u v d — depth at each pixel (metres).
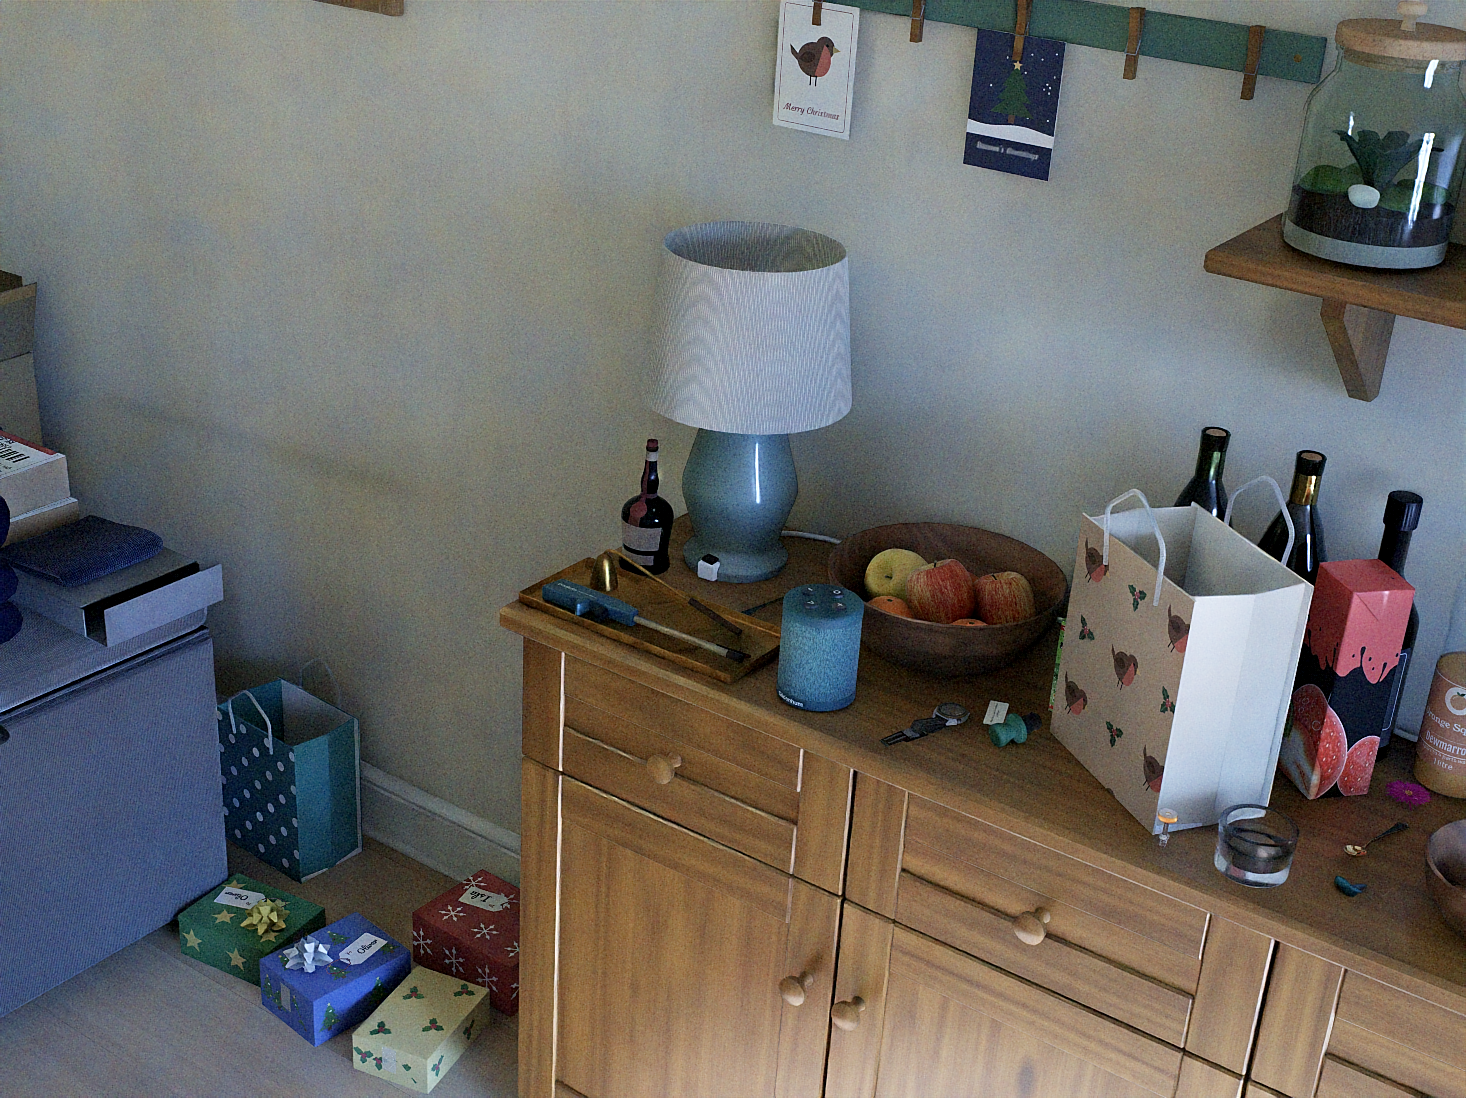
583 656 2.076
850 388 2.164
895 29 2.098
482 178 2.524
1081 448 2.132
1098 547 1.820
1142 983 1.806
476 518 2.744
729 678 1.996
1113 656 1.814
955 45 2.062
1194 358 2.018
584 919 2.257
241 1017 2.670
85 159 3.000
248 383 2.945
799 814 1.993
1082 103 1.998
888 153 2.154
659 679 2.020
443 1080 2.577
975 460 2.219
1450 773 1.861
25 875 2.528
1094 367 2.090
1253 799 1.821
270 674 3.156
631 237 2.410
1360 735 1.836
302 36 2.633
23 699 2.439
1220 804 1.797
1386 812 1.844
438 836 3.011
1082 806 1.821
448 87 2.507
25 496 2.686
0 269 3.230
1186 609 1.689
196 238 2.905
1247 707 1.758
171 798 2.709
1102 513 2.143
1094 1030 1.858
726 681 1.999
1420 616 1.965
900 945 1.970
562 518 2.643
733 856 2.070
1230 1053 1.773
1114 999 1.831
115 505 3.258
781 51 2.167
